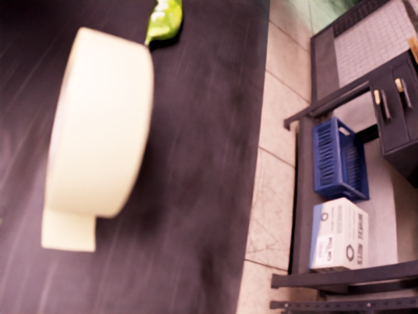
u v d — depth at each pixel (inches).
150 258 4.32
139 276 4.12
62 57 4.58
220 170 5.74
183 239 4.77
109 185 2.67
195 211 5.09
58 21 4.74
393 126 41.99
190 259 4.70
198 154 5.57
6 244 3.19
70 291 3.46
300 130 62.57
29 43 4.28
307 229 51.11
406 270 30.67
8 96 3.83
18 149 3.71
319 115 73.92
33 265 3.31
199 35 6.84
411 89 41.05
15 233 3.31
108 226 4.13
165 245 4.54
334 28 89.55
